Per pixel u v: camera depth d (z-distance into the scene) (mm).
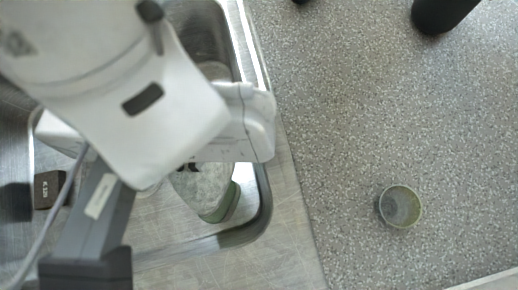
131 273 157
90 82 127
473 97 365
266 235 327
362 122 359
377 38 388
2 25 98
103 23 116
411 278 315
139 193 511
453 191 337
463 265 317
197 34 491
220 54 542
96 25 114
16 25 99
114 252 148
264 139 215
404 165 345
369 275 317
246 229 454
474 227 327
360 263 320
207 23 467
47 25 104
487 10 396
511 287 280
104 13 114
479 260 318
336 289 314
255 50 382
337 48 385
